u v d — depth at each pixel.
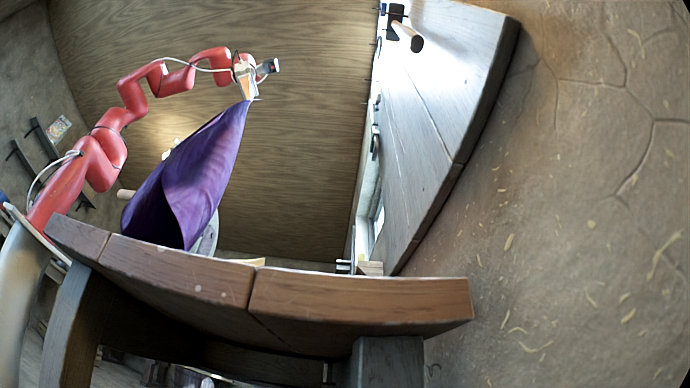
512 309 0.148
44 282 0.985
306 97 1.487
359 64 1.294
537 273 0.130
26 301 0.158
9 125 0.600
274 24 1.130
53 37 0.809
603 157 0.077
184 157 0.333
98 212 1.952
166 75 0.641
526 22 0.128
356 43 1.198
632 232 0.052
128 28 1.020
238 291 0.183
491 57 0.168
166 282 0.179
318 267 3.208
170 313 0.343
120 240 0.200
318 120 1.614
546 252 0.124
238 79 0.558
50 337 0.125
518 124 0.166
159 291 0.189
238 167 2.008
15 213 0.158
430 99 0.337
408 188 0.439
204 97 1.498
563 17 0.084
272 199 2.301
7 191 0.657
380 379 0.182
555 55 0.106
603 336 0.053
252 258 3.239
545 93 0.126
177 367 1.654
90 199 1.665
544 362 0.092
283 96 1.489
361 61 1.278
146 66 0.575
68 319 0.159
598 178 0.082
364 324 0.172
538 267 0.130
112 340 0.253
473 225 0.239
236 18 1.092
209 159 0.361
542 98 0.131
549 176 0.129
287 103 1.527
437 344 0.266
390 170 0.610
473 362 0.177
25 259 0.183
